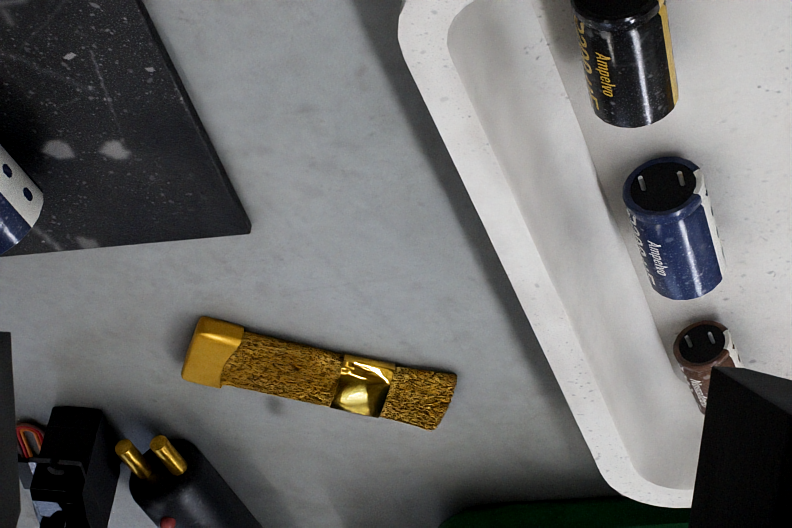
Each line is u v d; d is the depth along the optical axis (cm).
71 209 35.6
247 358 38.9
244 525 43.6
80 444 41.4
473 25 29.0
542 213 32.1
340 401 39.7
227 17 31.1
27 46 31.8
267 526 45.9
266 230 35.9
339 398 39.6
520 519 42.4
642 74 28.5
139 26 31.1
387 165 33.9
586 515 41.9
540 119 31.5
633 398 37.3
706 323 36.0
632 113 29.2
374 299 37.4
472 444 41.5
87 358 40.4
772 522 6.5
